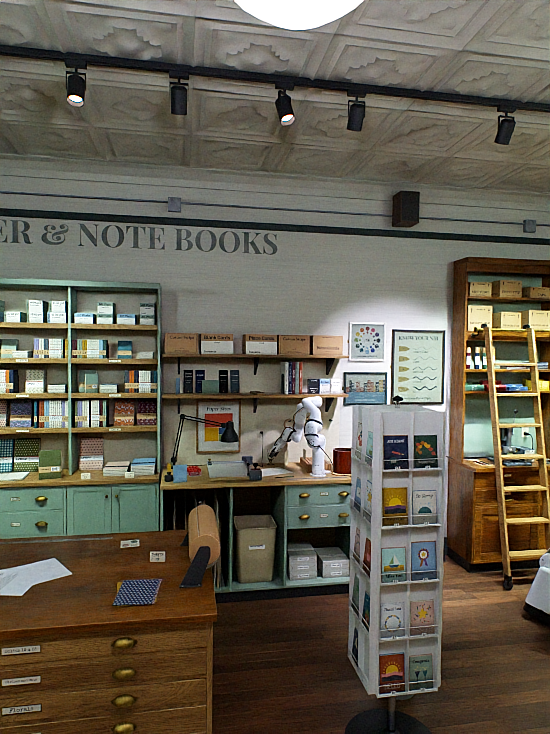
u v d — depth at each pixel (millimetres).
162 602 1859
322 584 3812
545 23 2241
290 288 4310
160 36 2370
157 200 4091
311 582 3817
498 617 3551
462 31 2304
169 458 4154
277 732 2456
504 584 3950
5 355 3833
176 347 3916
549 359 4586
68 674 1719
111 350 4047
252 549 3772
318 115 3143
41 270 3958
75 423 3832
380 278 4447
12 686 1689
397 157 3798
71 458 3813
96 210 4012
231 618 3500
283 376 4124
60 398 3993
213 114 3129
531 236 4687
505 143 2924
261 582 3808
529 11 2154
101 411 3861
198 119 3213
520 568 4351
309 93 2861
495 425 4113
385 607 2209
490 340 4194
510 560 4297
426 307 4533
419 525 2196
